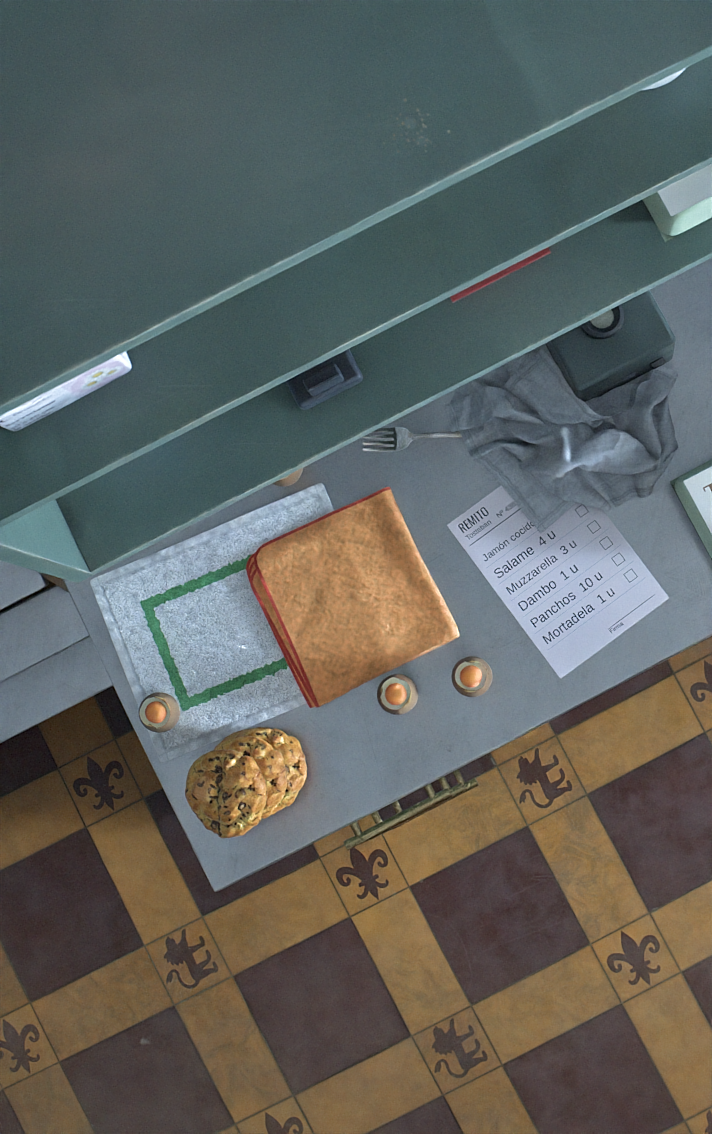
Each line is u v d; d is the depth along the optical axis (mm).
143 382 1466
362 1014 2918
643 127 1508
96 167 1188
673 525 2219
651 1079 2902
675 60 1204
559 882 2960
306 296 1480
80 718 3002
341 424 1766
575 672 2186
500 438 2234
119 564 2205
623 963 2937
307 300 1480
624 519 2220
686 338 2261
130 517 1748
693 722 3009
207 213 1183
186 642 2185
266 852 2144
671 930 2947
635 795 2987
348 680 2169
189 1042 2906
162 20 1207
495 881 2960
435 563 2209
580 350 2145
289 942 2938
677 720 3010
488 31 1207
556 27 1208
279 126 1194
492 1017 2919
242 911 2947
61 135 1192
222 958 2932
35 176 1187
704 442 2237
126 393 1465
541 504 2220
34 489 1450
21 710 2764
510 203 1495
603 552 2211
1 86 1198
